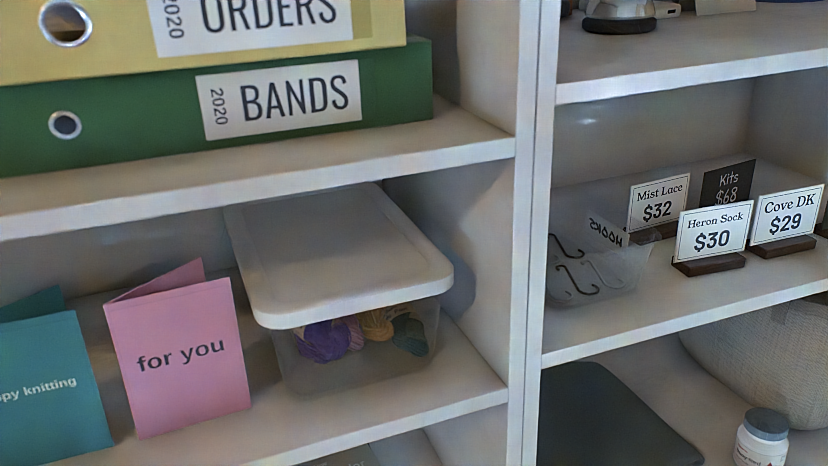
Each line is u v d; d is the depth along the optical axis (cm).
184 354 62.2
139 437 63.6
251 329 80.3
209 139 56.4
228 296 61.8
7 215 45.6
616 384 114.6
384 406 66.8
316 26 54.5
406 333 72.4
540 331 67.3
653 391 116.0
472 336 75.6
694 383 117.6
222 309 62.1
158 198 48.6
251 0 52.1
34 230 46.5
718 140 118.6
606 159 111.4
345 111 59.7
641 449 99.1
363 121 60.7
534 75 55.8
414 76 60.8
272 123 57.8
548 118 57.9
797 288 79.3
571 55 67.9
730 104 116.4
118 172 52.7
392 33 56.9
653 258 86.5
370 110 60.5
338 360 74.0
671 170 114.8
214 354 63.5
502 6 55.5
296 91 57.4
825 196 102.5
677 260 82.2
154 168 53.2
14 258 84.2
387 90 60.4
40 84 50.5
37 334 56.6
